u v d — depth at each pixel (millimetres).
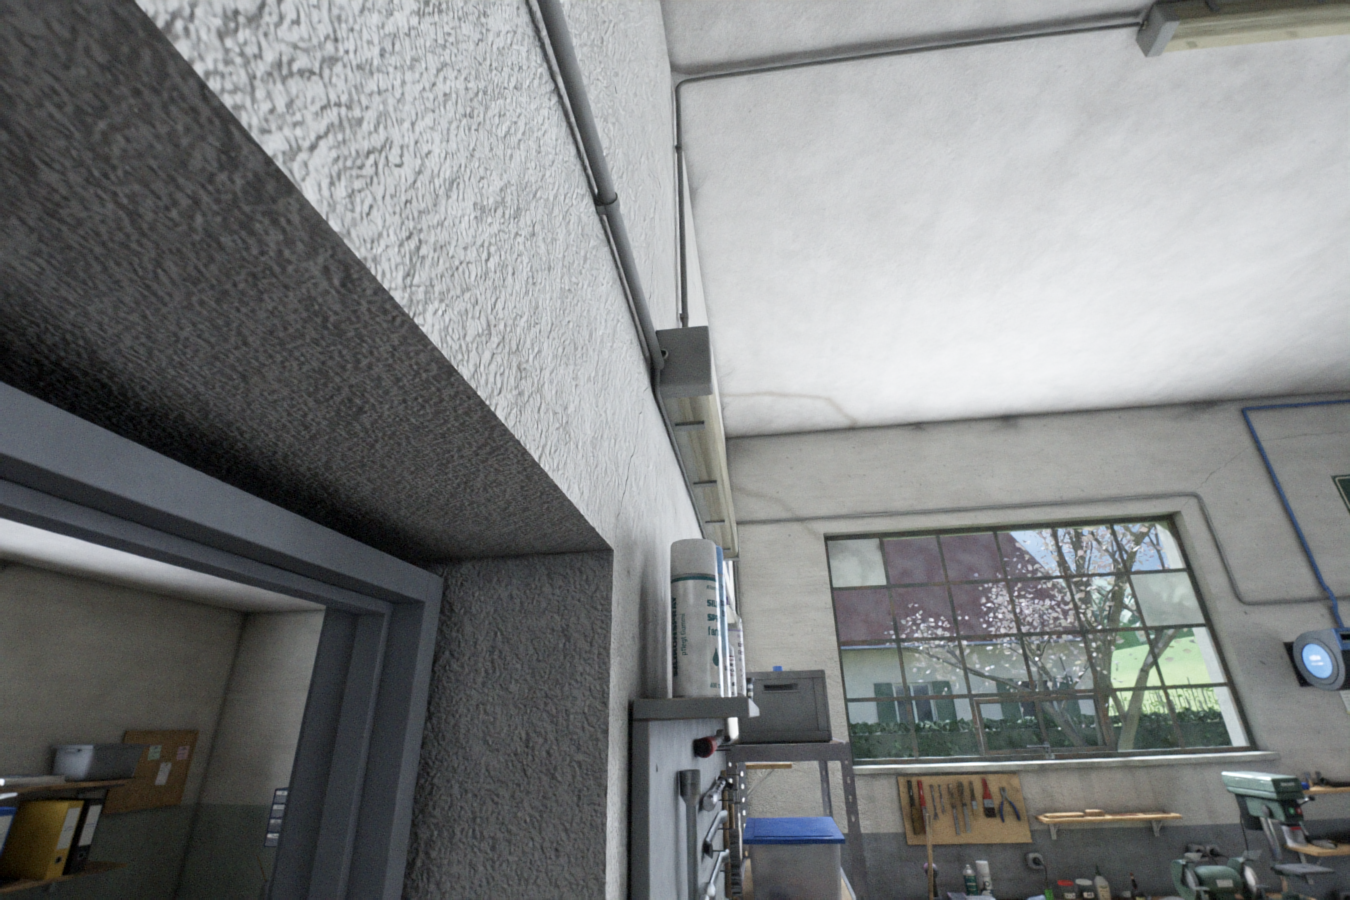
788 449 4496
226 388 321
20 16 147
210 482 357
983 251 2775
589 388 584
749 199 2474
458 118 332
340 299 256
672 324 1421
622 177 863
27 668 2851
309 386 321
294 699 3892
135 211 208
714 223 2593
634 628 723
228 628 4037
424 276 283
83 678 3102
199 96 170
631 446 781
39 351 284
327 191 217
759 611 4026
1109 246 2755
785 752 1815
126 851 3227
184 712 3662
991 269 2891
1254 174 2372
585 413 563
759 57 1932
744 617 4023
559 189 531
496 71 398
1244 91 2041
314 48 214
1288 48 1898
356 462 416
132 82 165
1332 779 3198
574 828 537
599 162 613
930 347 3507
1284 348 3573
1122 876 3159
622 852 580
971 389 3974
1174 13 1742
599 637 607
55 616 2996
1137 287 3030
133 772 3299
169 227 215
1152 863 3163
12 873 2611
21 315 258
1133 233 2677
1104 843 3234
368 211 241
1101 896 3048
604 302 678
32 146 182
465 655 617
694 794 796
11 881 2513
